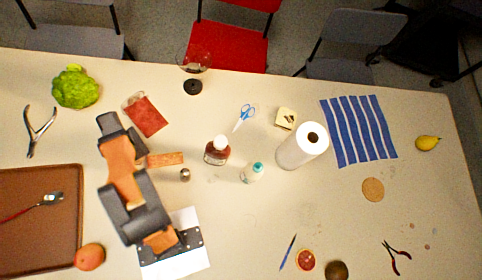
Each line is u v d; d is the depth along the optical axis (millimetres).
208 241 894
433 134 1228
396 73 2305
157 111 992
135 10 1981
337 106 1168
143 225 489
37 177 848
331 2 2418
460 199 1146
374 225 1030
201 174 959
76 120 931
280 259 922
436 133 1234
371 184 1076
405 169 1138
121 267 821
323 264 945
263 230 941
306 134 834
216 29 1523
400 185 1108
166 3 2056
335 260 958
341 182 1059
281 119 1046
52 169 862
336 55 2231
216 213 928
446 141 1231
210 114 1038
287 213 977
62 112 930
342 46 2277
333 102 1170
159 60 1891
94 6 1923
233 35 1534
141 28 1943
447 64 2186
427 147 1132
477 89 2293
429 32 2266
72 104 874
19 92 922
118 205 474
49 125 901
